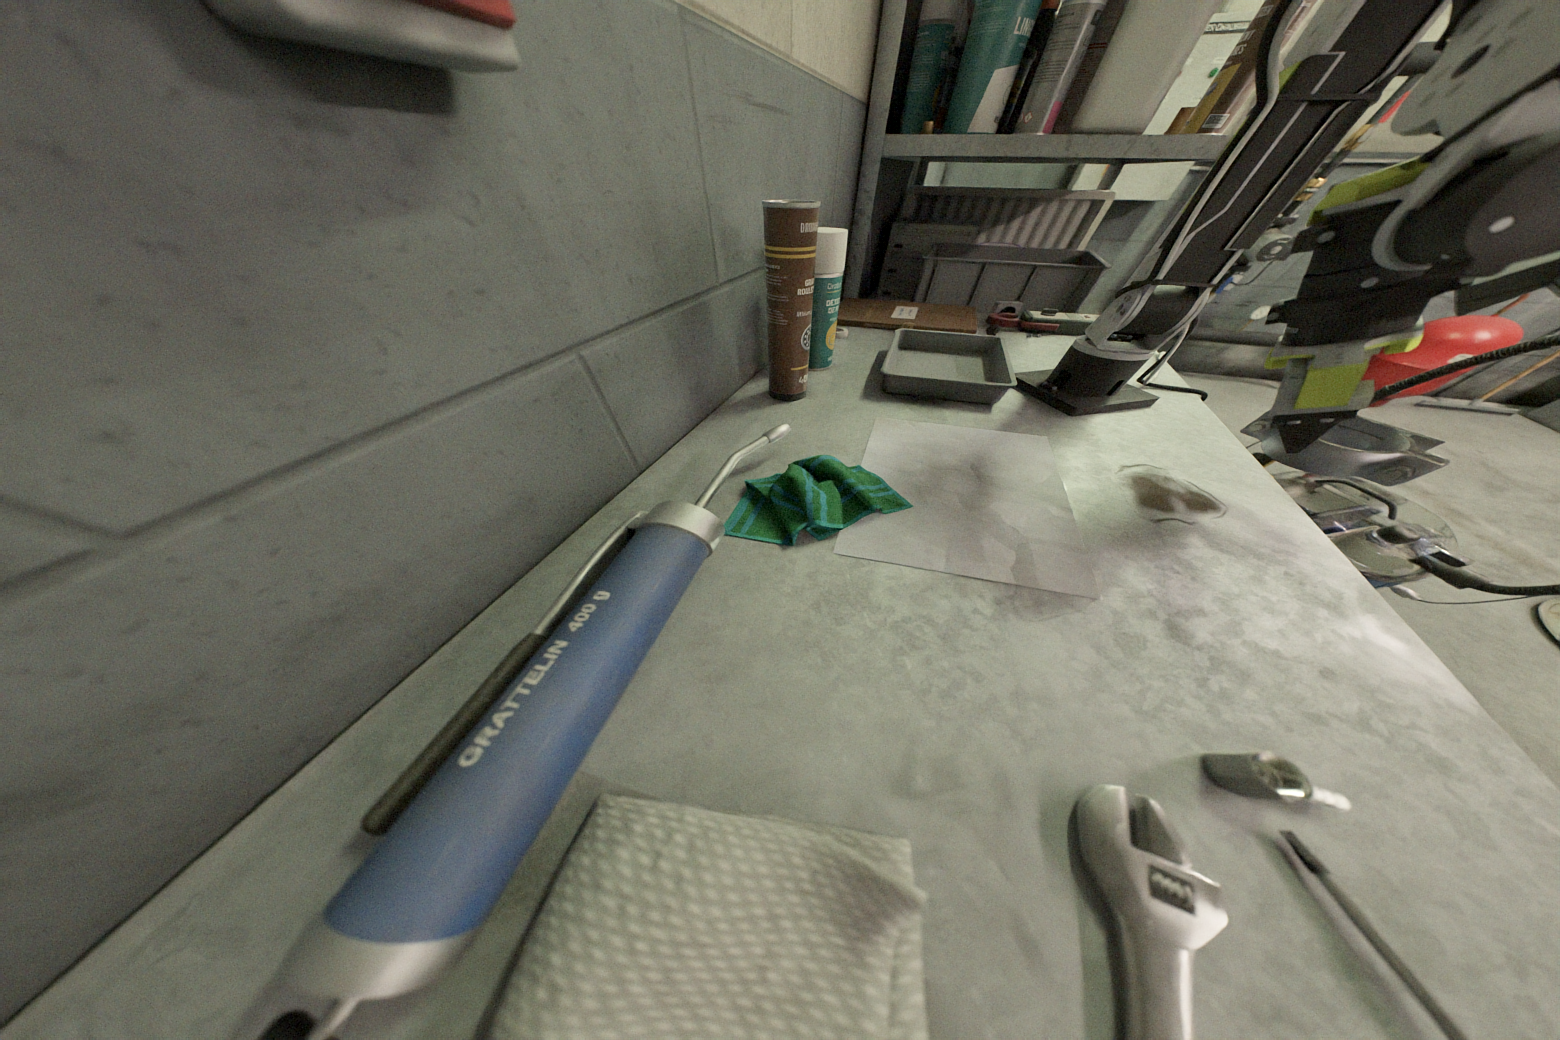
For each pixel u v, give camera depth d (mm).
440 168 174
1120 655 251
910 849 178
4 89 94
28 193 100
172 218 120
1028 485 383
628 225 280
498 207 200
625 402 340
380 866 135
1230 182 331
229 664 164
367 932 123
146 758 152
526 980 135
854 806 189
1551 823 188
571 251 245
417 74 157
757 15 331
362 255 160
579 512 333
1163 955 149
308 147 139
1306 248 239
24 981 142
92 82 103
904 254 1094
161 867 166
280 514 163
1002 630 263
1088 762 205
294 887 166
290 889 165
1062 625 267
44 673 125
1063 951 155
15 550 114
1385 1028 142
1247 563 311
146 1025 139
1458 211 178
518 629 259
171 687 151
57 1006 142
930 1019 142
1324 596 288
